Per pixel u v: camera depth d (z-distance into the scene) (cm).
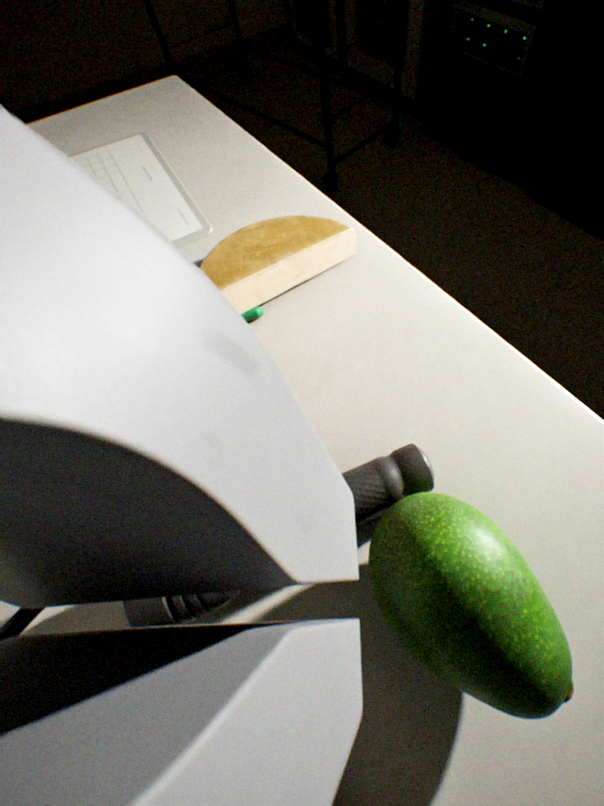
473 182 181.7
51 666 5.1
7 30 190.2
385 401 26.5
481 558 15.3
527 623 14.6
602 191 156.0
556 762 16.9
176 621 17.5
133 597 5.9
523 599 15.0
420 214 170.2
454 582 14.8
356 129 210.3
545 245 157.5
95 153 43.8
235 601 20.4
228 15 244.2
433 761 17.0
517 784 16.5
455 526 16.2
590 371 125.3
